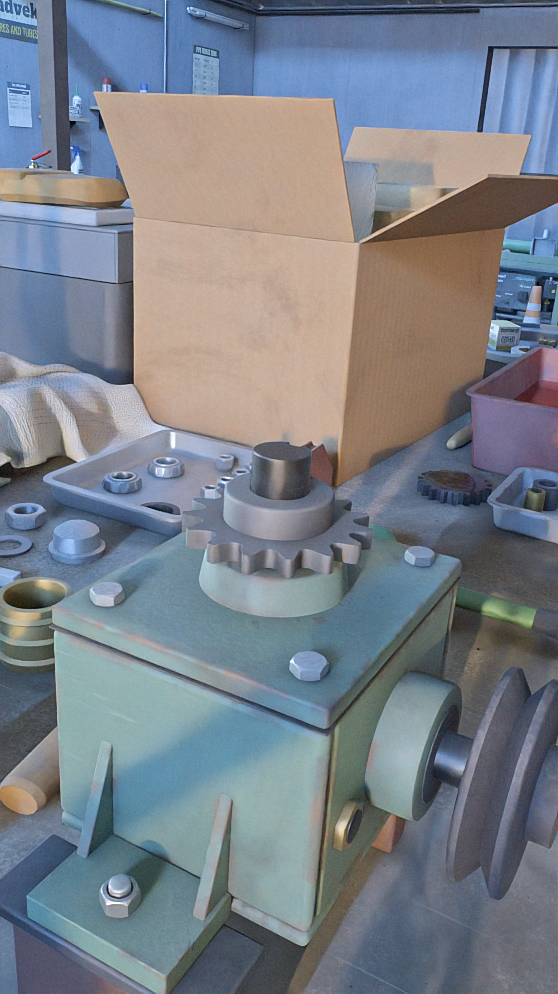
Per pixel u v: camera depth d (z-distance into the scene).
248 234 1.059
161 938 0.332
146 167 1.071
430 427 1.331
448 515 1.033
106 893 0.340
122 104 1.019
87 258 1.253
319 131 0.907
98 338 1.289
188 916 0.342
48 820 0.532
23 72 6.068
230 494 0.364
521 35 7.269
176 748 0.345
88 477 1.046
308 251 1.022
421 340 1.214
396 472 1.164
